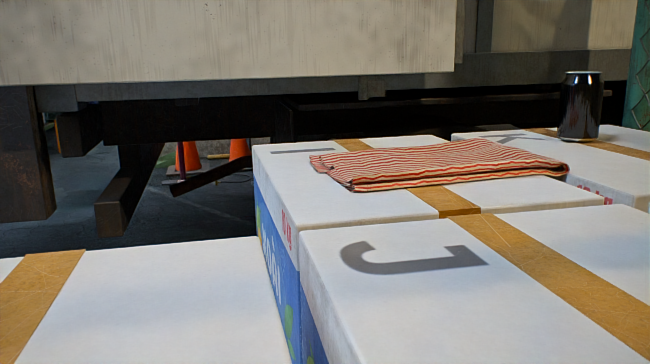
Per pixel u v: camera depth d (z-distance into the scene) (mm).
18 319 349
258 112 1707
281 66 1013
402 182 645
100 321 345
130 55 954
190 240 2305
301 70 1022
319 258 439
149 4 940
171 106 1647
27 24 909
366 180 636
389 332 323
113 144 1639
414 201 594
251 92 1178
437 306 354
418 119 1512
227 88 1165
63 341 322
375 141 977
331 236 489
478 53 1265
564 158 797
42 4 907
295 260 542
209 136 1693
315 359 443
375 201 597
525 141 943
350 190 642
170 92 1143
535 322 331
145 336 325
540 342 309
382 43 1042
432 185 658
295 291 557
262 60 1003
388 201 596
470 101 1299
